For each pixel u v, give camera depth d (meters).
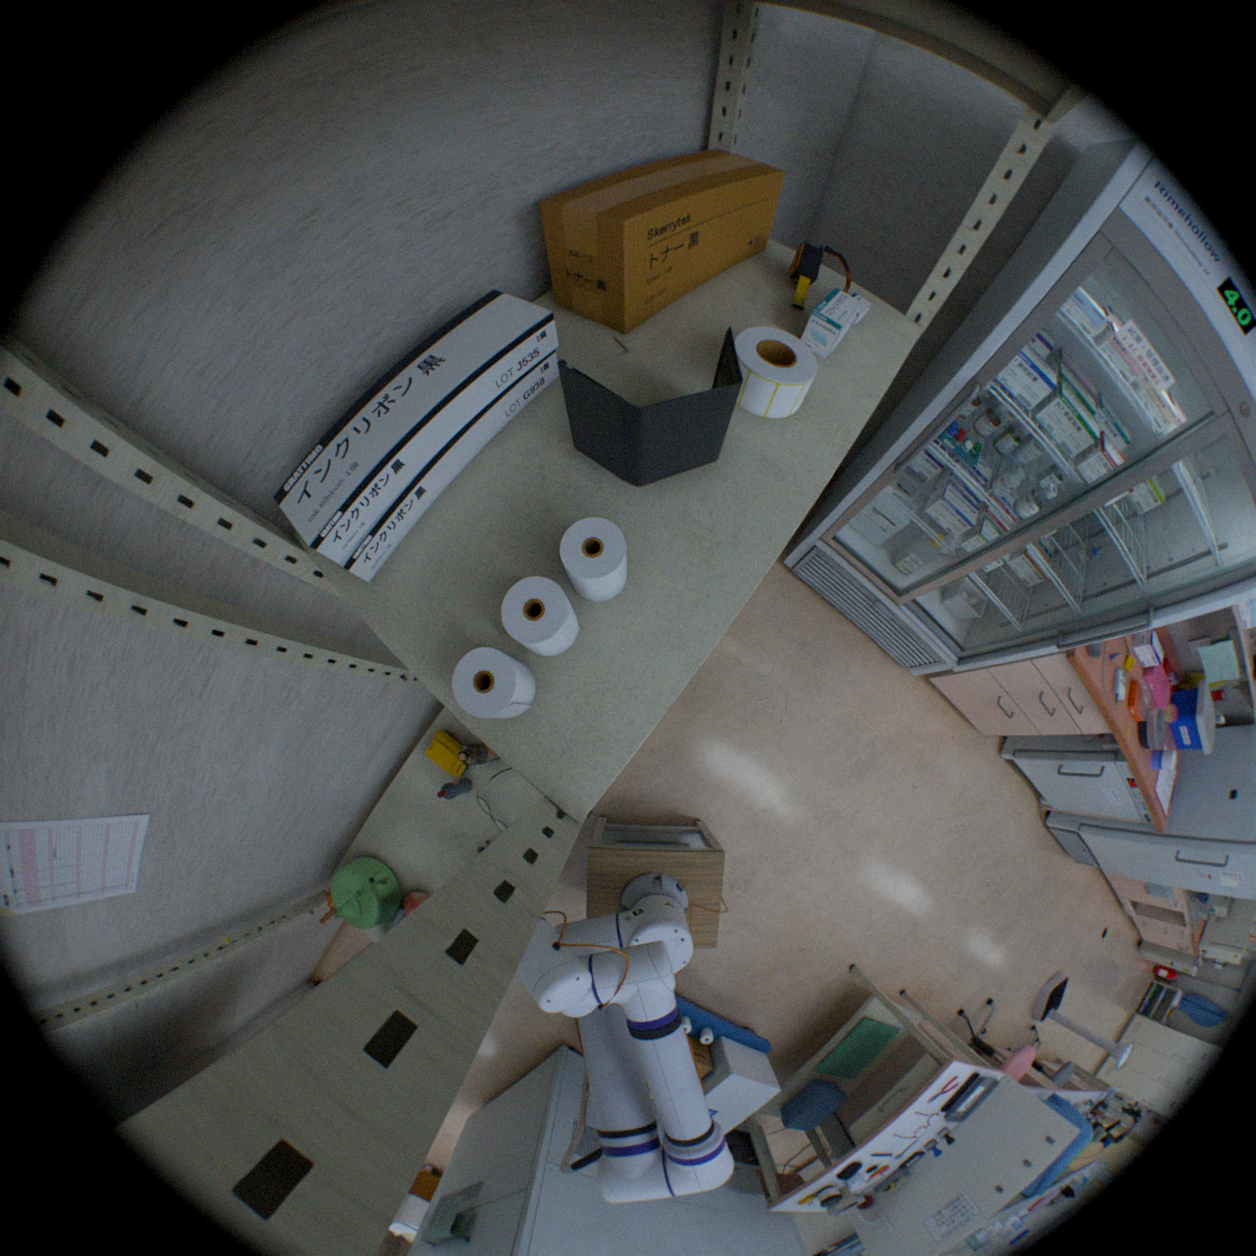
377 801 1.038
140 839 0.259
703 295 0.419
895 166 0.466
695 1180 0.356
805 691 1.594
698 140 0.331
